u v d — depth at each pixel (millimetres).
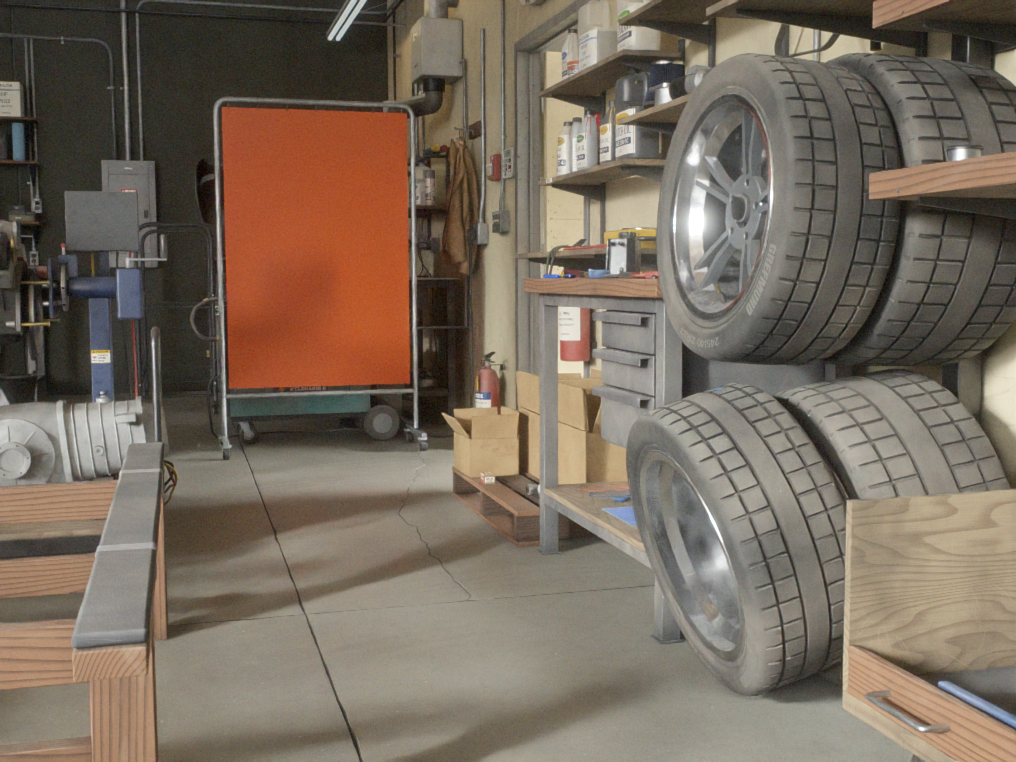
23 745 1725
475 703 2487
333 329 6096
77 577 2887
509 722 2380
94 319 4583
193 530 4202
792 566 2163
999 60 2500
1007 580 2210
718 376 2927
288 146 5955
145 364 8783
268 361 6018
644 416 2442
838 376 2962
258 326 5989
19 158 8694
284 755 2221
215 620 3098
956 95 2233
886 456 2262
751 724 2364
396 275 6164
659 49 3944
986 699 2043
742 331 2246
